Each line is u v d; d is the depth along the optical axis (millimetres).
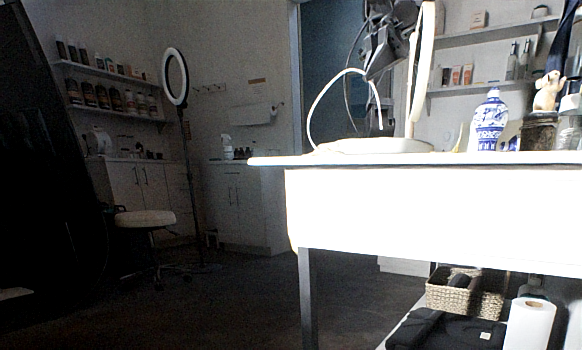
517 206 429
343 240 561
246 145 3352
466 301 1243
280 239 3299
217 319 1798
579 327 782
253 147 3179
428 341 992
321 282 2442
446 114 2464
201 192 3798
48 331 1640
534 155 375
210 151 3586
